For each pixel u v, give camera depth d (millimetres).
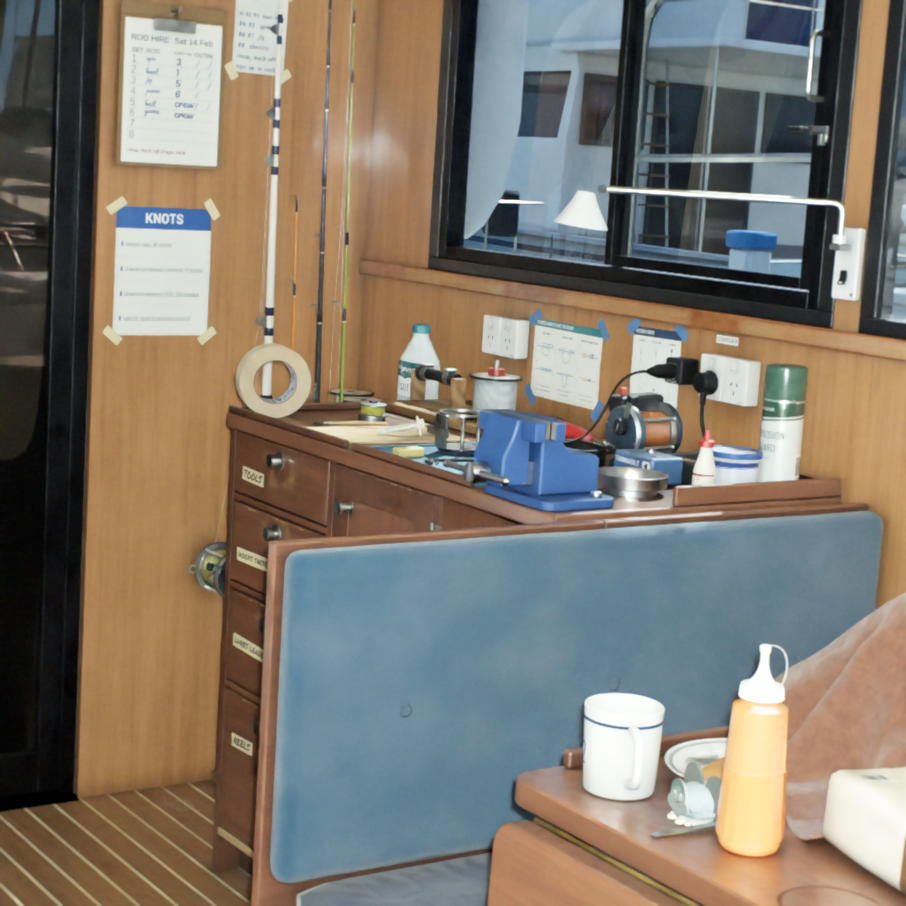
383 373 4119
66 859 3653
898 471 2886
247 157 3975
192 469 4019
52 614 3916
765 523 2765
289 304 4084
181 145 3873
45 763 3960
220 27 3879
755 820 1794
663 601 2669
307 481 3289
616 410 3161
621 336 3432
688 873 1762
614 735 1927
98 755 4005
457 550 2466
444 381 3596
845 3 2946
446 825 2522
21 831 3785
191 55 3854
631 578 2630
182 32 3828
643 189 2965
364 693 2417
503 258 3727
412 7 3976
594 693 2626
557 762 2609
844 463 2980
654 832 1855
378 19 4090
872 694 1987
